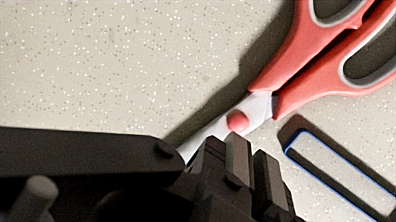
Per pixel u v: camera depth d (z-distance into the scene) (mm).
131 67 258
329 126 275
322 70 255
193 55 259
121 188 99
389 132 278
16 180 76
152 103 264
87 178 89
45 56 253
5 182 75
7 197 78
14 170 76
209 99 266
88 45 253
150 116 266
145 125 267
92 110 263
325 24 248
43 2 246
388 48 265
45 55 253
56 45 252
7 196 77
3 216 78
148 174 102
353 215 291
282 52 251
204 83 263
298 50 251
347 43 252
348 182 285
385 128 278
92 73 257
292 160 272
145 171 101
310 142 277
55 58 254
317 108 272
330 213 290
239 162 140
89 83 259
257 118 262
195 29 255
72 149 91
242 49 260
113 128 266
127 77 259
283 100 258
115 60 256
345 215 291
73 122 264
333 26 248
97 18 250
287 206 134
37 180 78
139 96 263
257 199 137
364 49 264
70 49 253
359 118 275
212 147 149
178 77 261
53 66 255
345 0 256
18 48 251
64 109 262
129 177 98
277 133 274
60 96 260
